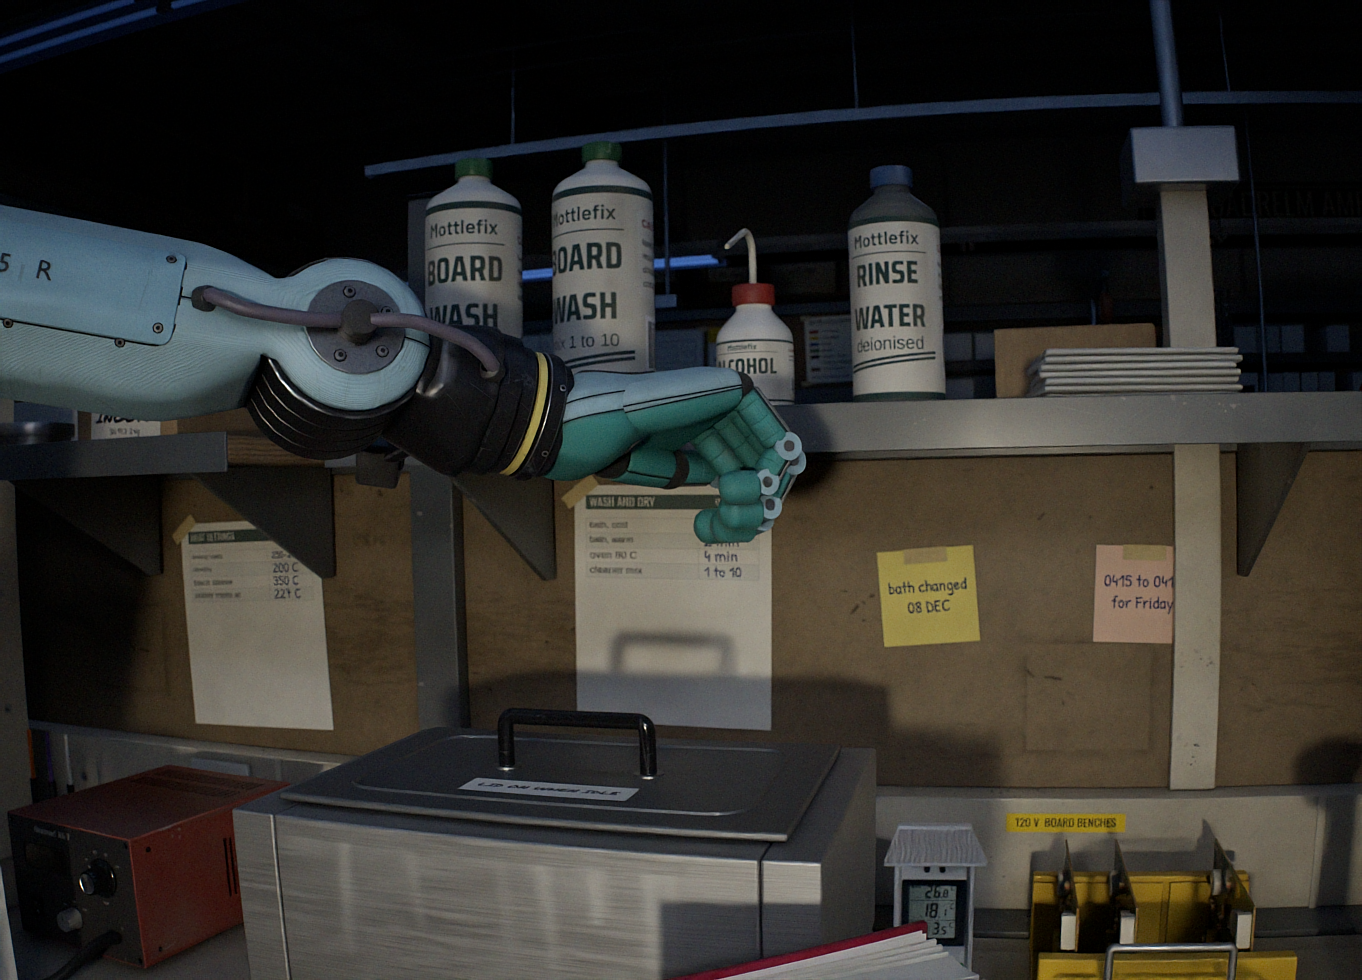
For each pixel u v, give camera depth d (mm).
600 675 1140
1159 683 997
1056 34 4792
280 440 482
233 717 1264
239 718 1262
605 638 1137
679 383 519
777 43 5670
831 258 5639
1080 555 1015
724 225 6694
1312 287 5795
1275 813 934
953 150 6322
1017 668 1032
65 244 397
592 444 504
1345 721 949
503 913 554
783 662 1092
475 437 479
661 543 1120
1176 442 716
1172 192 971
